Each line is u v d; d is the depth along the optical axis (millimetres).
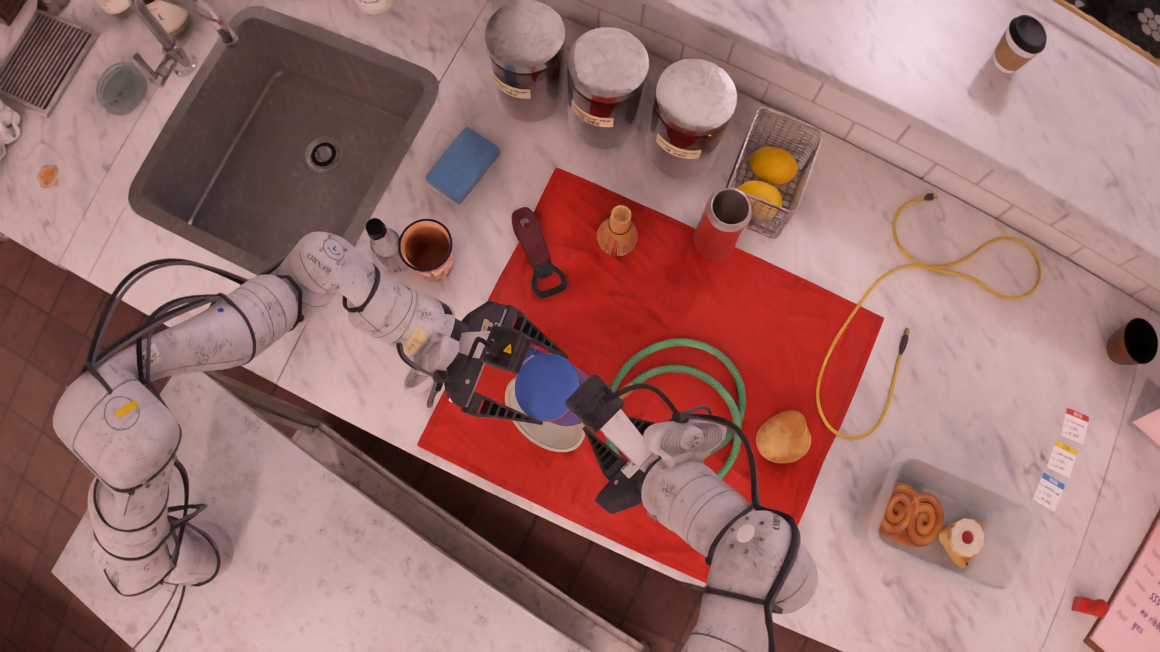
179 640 1325
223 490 1372
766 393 1388
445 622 1342
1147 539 1346
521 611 1347
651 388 885
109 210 1431
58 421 705
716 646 728
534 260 1407
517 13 1284
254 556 1354
